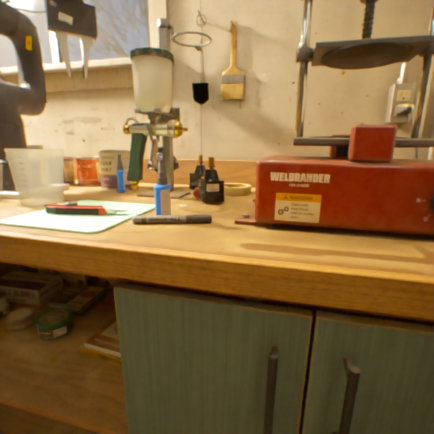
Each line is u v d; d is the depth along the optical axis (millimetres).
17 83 1096
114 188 869
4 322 894
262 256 354
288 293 330
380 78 806
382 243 406
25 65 807
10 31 734
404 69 759
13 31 740
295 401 398
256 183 461
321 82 847
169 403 460
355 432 386
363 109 836
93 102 1048
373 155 405
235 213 583
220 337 403
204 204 671
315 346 370
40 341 810
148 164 882
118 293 431
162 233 442
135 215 540
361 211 427
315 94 859
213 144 974
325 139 453
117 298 434
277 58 861
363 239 424
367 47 444
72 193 803
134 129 713
